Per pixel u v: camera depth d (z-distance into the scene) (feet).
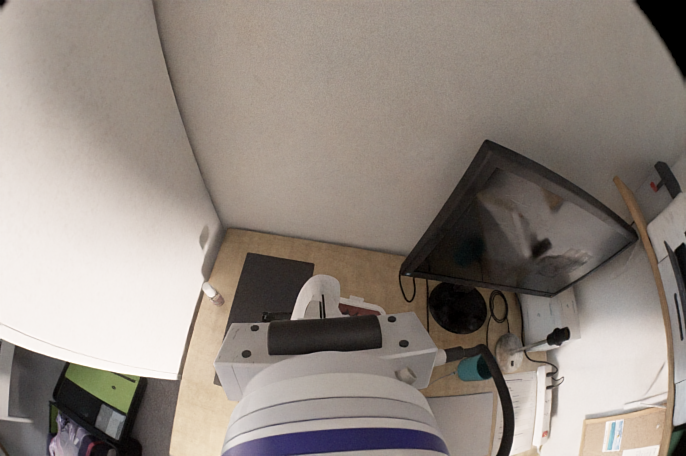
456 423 1.758
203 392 1.846
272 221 2.527
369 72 1.109
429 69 1.009
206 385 1.881
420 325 0.524
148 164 1.243
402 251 2.647
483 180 0.933
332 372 0.297
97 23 0.426
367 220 2.285
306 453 0.181
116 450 2.306
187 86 1.246
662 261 0.424
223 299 2.219
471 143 1.350
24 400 2.445
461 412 1.809
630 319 1.025
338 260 2.559
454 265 1.618
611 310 1.332
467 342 2.204
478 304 2.363
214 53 1.051
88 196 0.824
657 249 0.475
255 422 0.235
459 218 1.197
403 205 2.023
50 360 3.337
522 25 0.571
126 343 1.218
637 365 0.759
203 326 2.136
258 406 0.259
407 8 0.735
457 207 1.121
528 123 1.061
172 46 0.968
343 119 1.419
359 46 0.981
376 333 0.471
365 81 1.164
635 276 1.043
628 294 1.116
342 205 2.158
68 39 0.338
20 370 2.821
